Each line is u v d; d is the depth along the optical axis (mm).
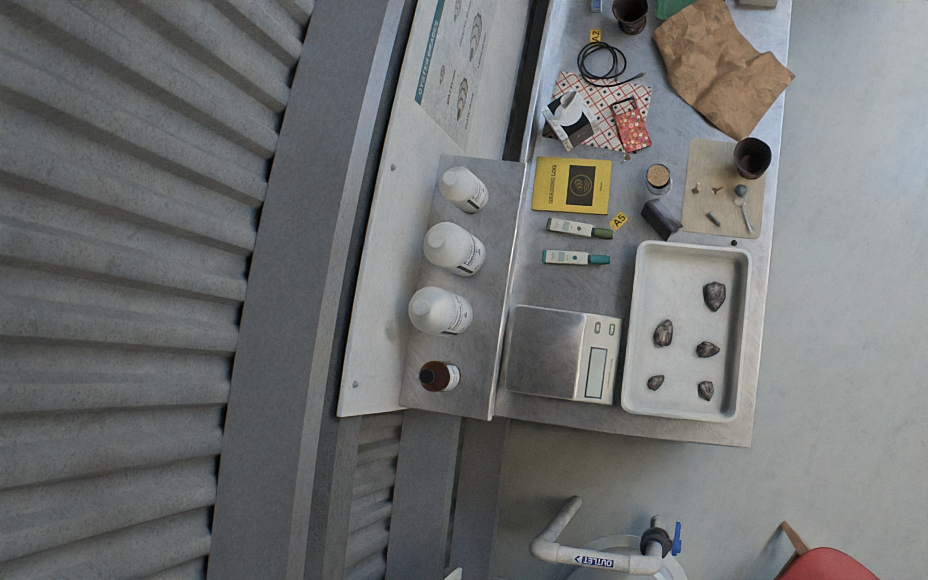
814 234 2946
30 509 727
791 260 2923
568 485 2726
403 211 1442
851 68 3104
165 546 952
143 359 925
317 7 1269
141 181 898
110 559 845
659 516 2499
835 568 2219
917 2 3178
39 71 680
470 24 1705
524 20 2192
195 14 968
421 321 1371
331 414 1244
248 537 1061
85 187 768
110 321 828
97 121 777
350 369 1252
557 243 2024
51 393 731
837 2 3173
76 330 768
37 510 736
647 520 2699
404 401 1502
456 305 1428
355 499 1657
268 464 1090
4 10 641
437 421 1953
